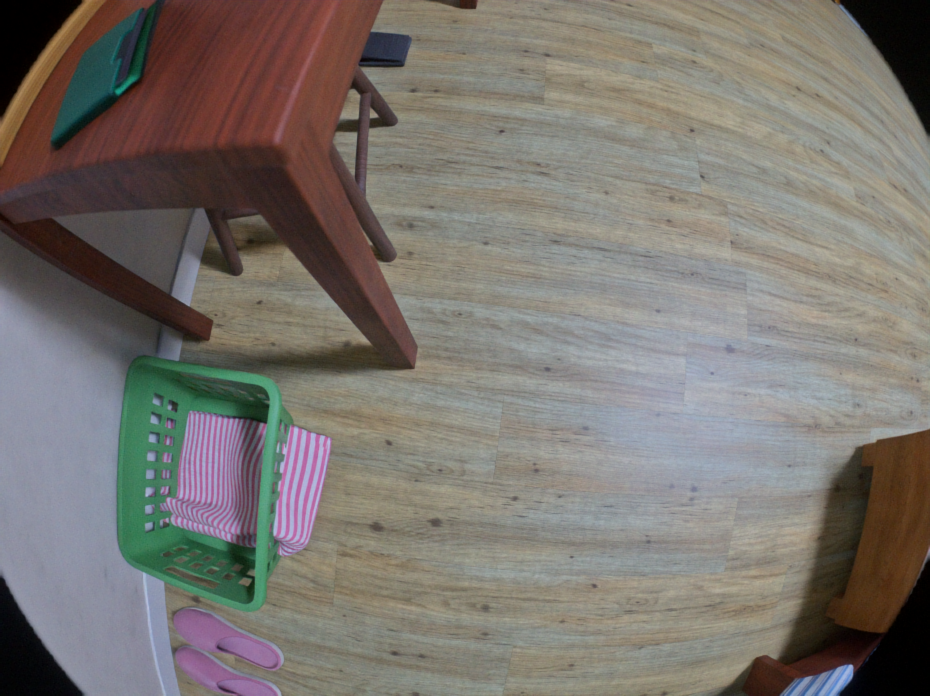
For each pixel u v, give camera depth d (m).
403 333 0.740
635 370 0.915
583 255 0.957
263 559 0.671
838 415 0.885
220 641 0.808
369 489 0.884
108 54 0.190
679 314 0.933
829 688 0.388
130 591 0.711
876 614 0.518
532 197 0.981
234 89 0.188
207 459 0.870
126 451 0.704
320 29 0.193
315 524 0.872
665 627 0.818
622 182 0.987
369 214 0.824
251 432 0.874
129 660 0.623
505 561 0.856
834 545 0.825
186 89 0.190
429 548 0.863
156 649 0.742
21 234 0.360
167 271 0.859
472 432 0.900
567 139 1.007
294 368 0.926
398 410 0.909
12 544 0.354
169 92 0.190
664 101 1.030
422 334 0.934
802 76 1.075
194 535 0.858
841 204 0.984
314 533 0.869
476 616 0.836
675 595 0.831
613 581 0.843
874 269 0.950
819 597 0.800
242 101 0.186
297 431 0.877
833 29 1.186
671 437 0.891
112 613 0.622
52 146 0.192
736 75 1.057
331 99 0.307
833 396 0.894
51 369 0.533
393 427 0.904
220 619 0.817
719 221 0.970
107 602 0.616
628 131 1.012
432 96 1.033
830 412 0.887
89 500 0.625
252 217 0.986
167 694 0.716
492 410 0.907
